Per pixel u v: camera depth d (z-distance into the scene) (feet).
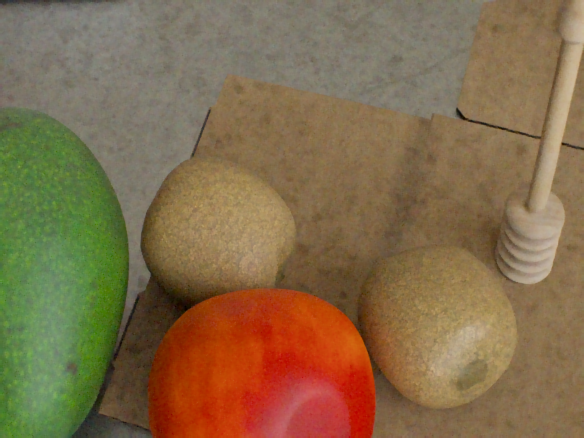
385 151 1.747
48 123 1.472
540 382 1.569
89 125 1.760
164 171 1.724
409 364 1.459
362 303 1.517
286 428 1.372
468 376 1.463
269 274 1.537
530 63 1.839
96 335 1.426
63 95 1.786
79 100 1.782
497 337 1.472
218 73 1.817
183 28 1.859
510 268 1.638
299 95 1.793
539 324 1.612
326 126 1.765
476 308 1.463
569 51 1.409
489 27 1.873
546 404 1.554
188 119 1.772
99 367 1.438
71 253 1.406
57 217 1.406
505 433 1.531
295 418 1.375
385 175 1.725
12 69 1.807
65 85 1.795
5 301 1.375
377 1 1.901
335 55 1.843
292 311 1.420
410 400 1.549
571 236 1.684
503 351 1.486
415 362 1.455
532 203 1.578
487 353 1.468
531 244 1.592
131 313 1.598
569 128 1.779
